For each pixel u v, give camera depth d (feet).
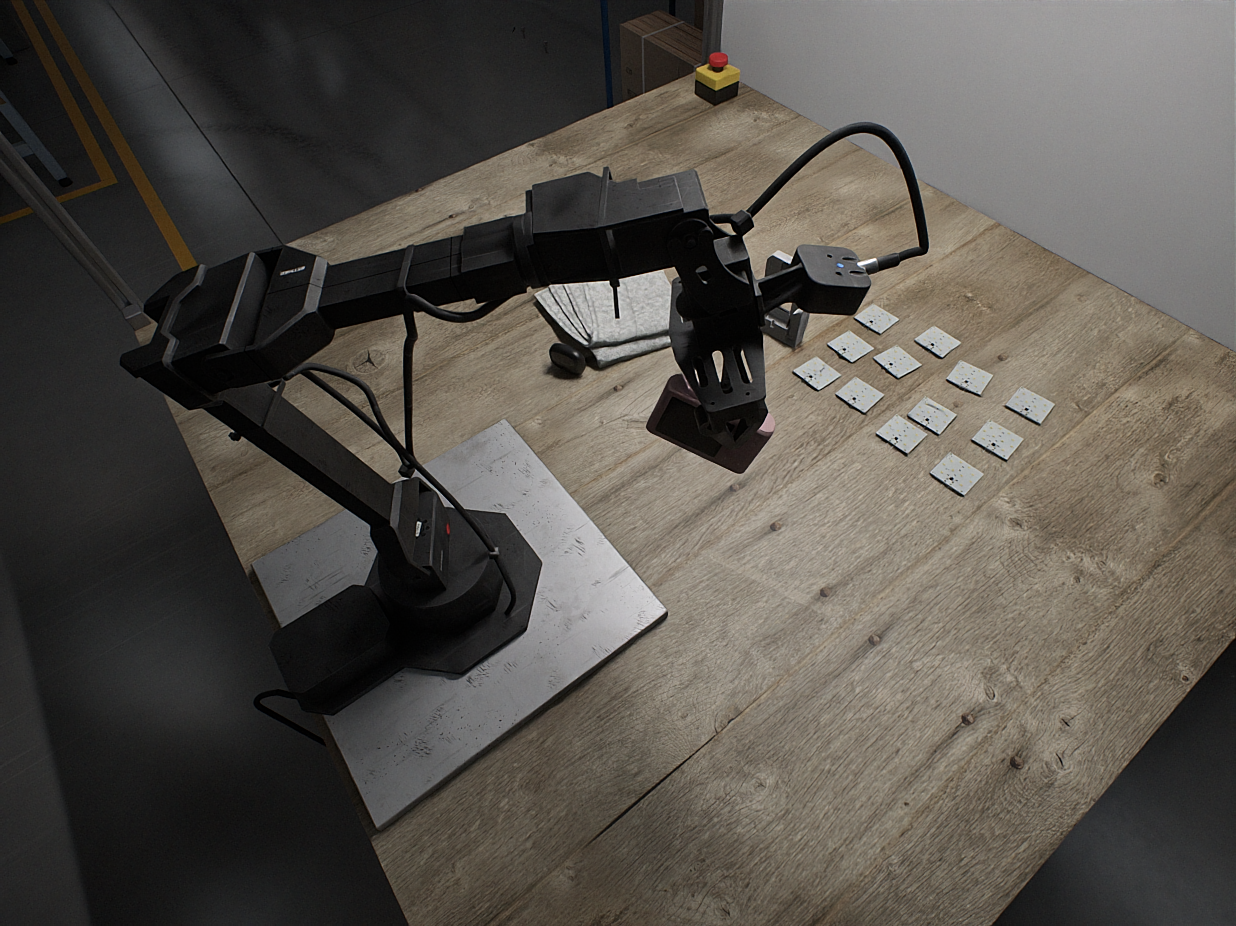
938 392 3.164
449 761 2.258
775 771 2.249
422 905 2.067
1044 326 3.387
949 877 2.061
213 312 1.400
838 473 2.923
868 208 3.992
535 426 3.131
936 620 2.529
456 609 2.352
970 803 2.175
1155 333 3.333
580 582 2.617
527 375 3.317
